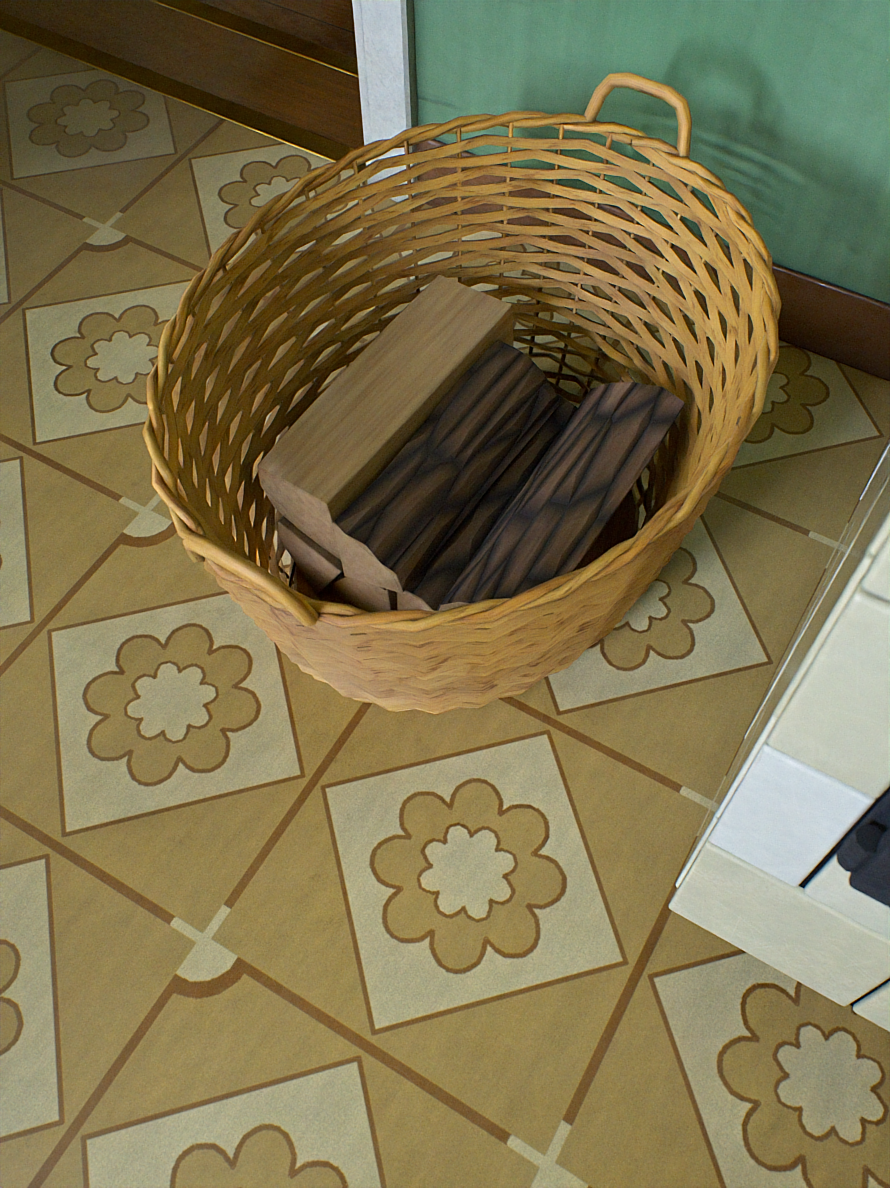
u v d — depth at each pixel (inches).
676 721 36.84
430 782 35.75
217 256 33.07
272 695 37.49
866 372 45.00
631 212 37.66
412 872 34.17
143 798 35.56
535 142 37.08
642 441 35.81
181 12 59.26
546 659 32.69
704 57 38.68
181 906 33.69
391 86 46.08
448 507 36.05
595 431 36.30
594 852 34.46
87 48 57.44
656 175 36.30
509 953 32.84
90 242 49.73
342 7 59.43
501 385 37.83
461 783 35.72
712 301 36.04
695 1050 31.39
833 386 44.73
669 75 39.87
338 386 36.89
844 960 25.81
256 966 32.72
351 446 35.41
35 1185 29.80
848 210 40.21
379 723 36.89
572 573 27.24
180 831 34.96
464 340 37.87
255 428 37.07
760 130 39.64
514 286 40.99
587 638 32.51
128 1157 30.11
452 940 33.06
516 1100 30.74
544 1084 30.95
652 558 29.64
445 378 37.01
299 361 38.25
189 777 35.93
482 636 27.80
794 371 45.19
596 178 37.65
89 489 42.28
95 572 40.24
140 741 36.63
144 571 40.25
